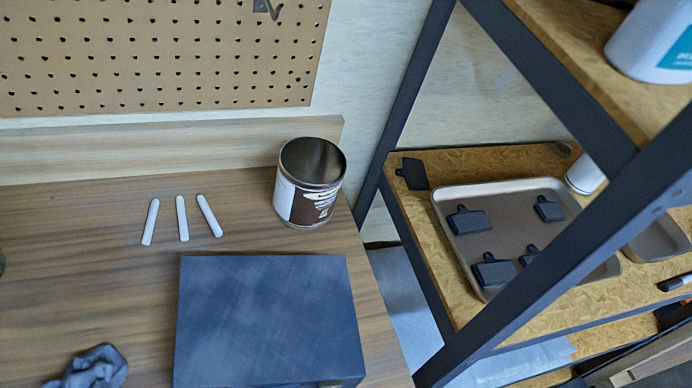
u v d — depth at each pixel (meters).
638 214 0.348
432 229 0.733
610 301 0.714
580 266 0.412
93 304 0.556
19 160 0.608
